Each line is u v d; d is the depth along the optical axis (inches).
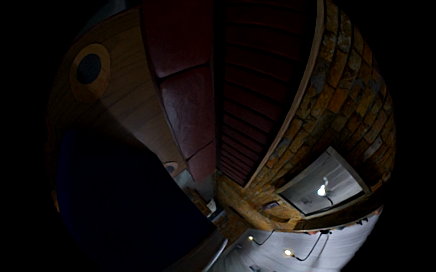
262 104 27.26
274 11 10.78
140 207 6.43
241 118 35.22
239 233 188.05
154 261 3.33
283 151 38.11
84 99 5.00
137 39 5.98
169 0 9.05
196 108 32.64
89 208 2.82
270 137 32.48
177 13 12.26
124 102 8.77
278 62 18.25
